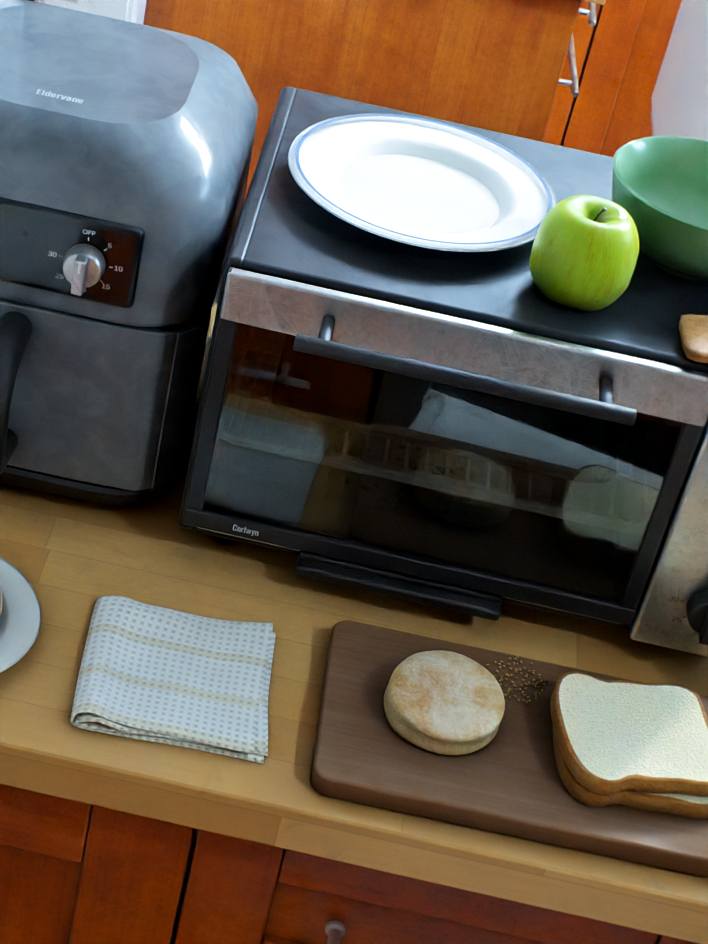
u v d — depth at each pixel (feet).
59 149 4.404
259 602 4.770
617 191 4.607
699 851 4.236
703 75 7.719
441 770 4.308
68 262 4.424
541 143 5.171
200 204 4.473
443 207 4.740
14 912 4.648
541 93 9.179
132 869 4.469
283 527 4.764
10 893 4.612
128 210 4.414
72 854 4.472
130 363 4.635
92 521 4.921
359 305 4.362
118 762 4.244
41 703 4.354
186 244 4.479
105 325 4.581
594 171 5.084
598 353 4.347
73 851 4.466
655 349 4.377
